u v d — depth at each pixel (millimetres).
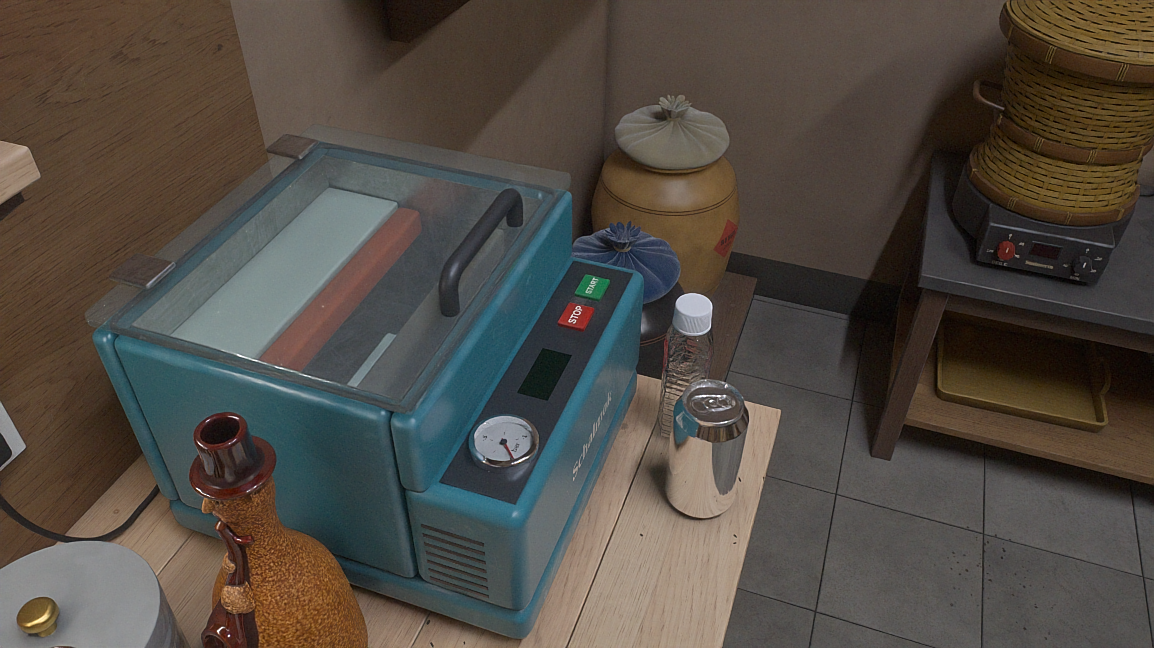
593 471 816
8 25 649
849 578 1776
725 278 2392
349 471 647
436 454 637
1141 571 1797
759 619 1705
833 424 2091
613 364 787
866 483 1959
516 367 732
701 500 811
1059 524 1881
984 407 1931
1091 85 1458
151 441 724
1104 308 1600
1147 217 1824
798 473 1978
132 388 688
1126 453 1846
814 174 2178
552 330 767
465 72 1442
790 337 2323
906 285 2196
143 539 812
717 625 752
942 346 2000
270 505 589
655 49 2119
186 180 860
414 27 1160
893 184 2124
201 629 745
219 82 872
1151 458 1836
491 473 647
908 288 2199
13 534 759
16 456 743
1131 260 1711
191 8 815
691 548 811
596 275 827
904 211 2157
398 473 638
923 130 2021
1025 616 1716
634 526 828
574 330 768
